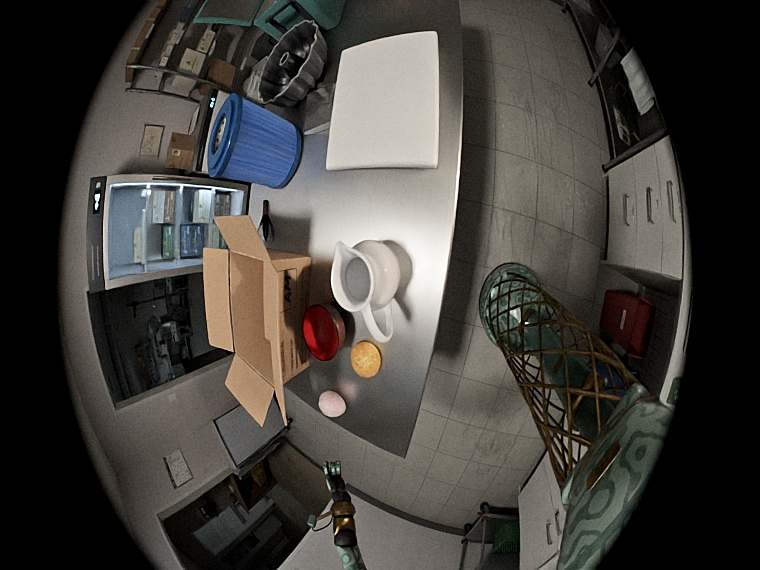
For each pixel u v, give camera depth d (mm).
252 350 553
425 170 378
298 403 1907
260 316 614
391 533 1280
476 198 1068
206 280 478
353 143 399
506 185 977
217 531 1658
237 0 239
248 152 363
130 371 2120
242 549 3511
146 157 778
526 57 727
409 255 411
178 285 3856
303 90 436
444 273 384
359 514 1450
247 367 488
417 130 341
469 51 913
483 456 1152
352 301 327
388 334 346
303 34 407
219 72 1020
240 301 532
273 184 506
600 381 236
